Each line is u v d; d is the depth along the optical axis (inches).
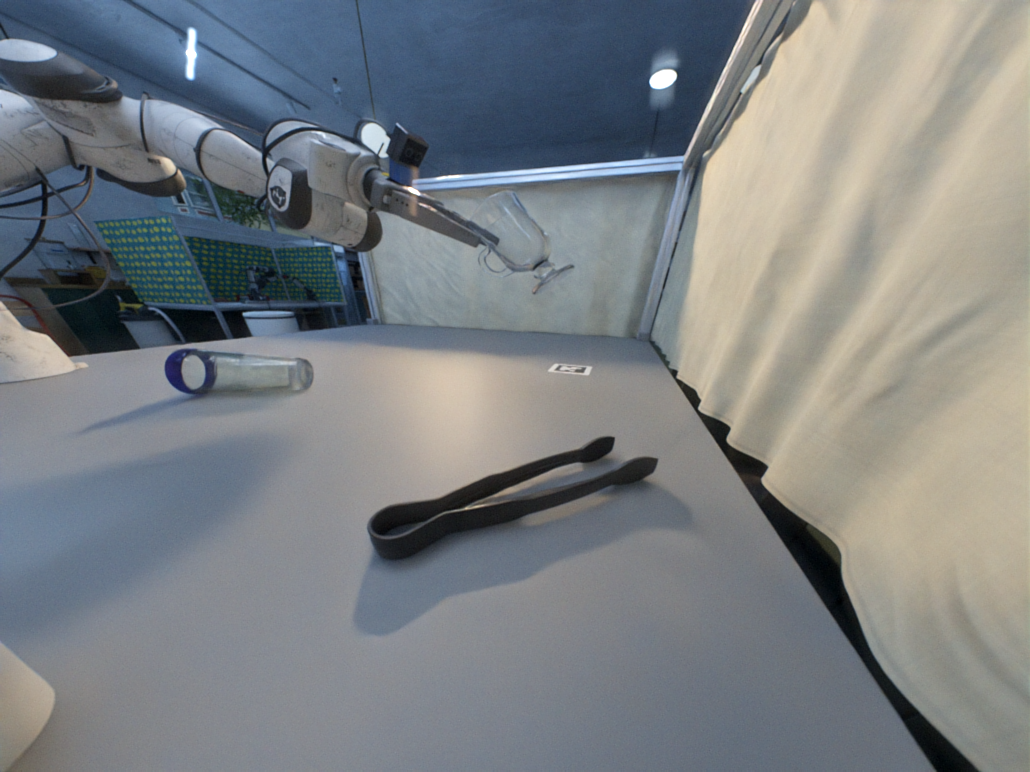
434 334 47.07
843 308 9.22
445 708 4.68
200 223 151.64
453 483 10.24
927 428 6.38
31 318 113.42
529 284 49.41
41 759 4.09
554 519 8.70
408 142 15.03
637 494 9.89
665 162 36.08
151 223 98.94
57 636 5.52
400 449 12.38
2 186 18.49
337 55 111.60
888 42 9.22
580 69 115.66
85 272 115.16
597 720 4.59
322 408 16.48
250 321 95.40
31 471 10.35
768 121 17.86
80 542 7.55
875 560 6.30
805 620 6.10
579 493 9.12
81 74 16.92
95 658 5.21
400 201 15.34
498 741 4.35
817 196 11.24
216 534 7.89
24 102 18.00
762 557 7.58
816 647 5.63
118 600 6.18
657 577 6.97
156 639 5.51
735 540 8.09
